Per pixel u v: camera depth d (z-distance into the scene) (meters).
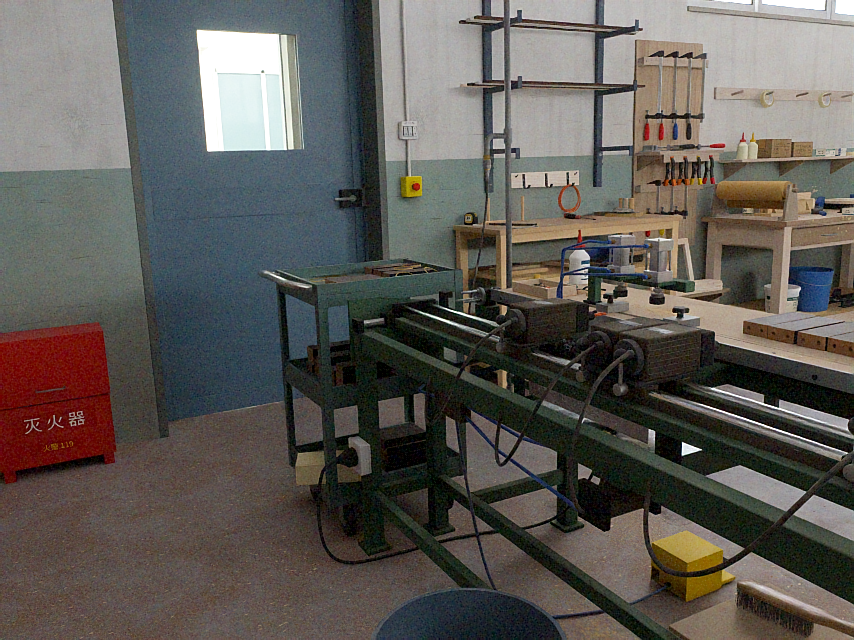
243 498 2.720
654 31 4.323
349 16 3.652
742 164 4.646
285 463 3.032
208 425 3.516
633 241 1.760
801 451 1.074
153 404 3.326
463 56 3.768
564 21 4.020
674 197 4.588
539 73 3.999
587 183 4.274
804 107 5.042
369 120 3.677
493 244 4.040
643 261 4.071
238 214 3.556
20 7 2.847
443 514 2.414
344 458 2.180
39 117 2.936
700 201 4.724
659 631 1.559
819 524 2.396
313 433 3.365
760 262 5.089
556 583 2.109
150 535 2.463
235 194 3.533
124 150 3.100
